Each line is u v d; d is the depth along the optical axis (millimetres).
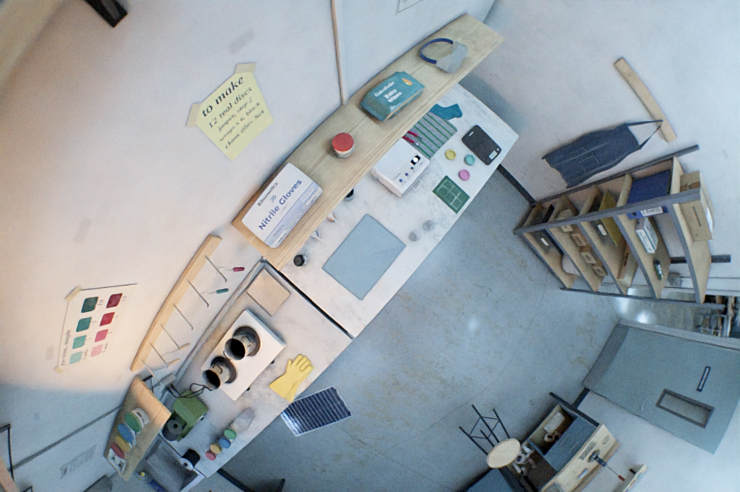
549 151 1509
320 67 515
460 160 1307
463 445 2114
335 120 744
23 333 173
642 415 1077
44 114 107
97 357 438
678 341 1106
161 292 615
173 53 221
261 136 558
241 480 2094
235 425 1223
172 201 445
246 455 2112
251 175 651
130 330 554
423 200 1299
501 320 2164
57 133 140
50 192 170
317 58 478
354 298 1281
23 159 106
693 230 539
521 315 2165
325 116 732
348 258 1285
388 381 2148
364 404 2139
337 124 744
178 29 196
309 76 514
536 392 2131
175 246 554
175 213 478
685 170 565
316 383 2148
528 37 899
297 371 1252
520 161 1869
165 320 695
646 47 373
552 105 1173
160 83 241
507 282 2177
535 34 848
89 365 414
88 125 180
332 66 545
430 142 1307
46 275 212
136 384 712
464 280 2179
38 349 217
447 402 2136
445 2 602
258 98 444
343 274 1282
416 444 2119
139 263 457
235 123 447
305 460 2113
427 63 753
